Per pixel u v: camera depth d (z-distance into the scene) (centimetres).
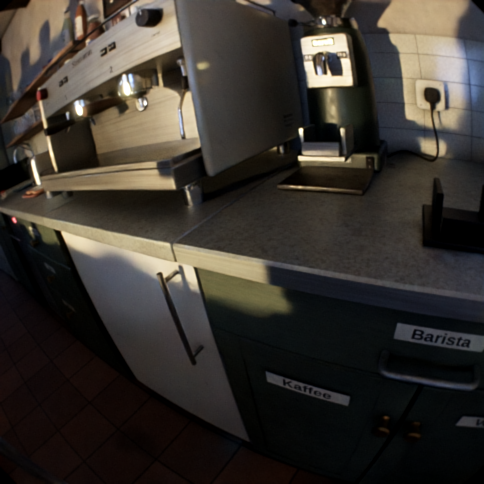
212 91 47.4
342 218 40.8
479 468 31.4
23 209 92.7
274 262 33.5
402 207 41.1
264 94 62.2
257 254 35.6
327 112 57.7
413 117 65.9
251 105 58.4
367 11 57.0
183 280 52.2
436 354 28.9
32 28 137.8
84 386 119.6
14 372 124.9
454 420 31.0
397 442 40.3
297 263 32.4
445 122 60.9
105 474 76.2
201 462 83.6
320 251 33.9
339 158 49.1
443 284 24.1
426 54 54.3
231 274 37.9
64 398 111.5
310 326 38.3
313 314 37.0
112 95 80.9
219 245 39.2
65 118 85.5
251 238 39.6
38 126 146.0
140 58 47.0
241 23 50.6
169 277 50.0
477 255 26.5
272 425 61.1
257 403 58.3
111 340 103.2
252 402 58.6
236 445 89.5
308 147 51.3
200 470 80.4
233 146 55.1
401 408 35.8
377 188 49.9
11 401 104.3
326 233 37.6
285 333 41.7
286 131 73.9
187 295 53.9
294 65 74.3
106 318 90.8
